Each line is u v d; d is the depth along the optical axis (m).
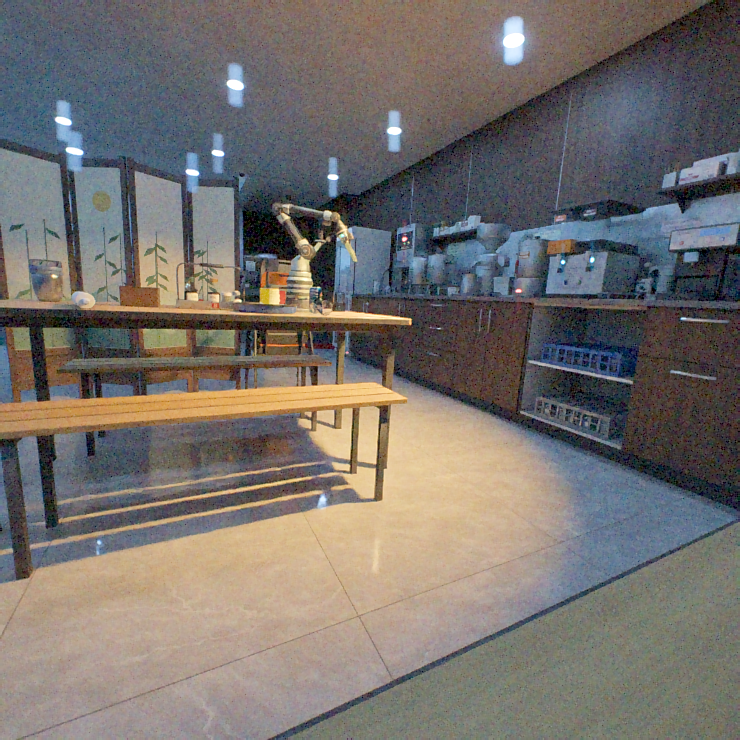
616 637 0.086
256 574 1.111
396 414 2.767
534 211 3.155
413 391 3.516
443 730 0.065
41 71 3.117
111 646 0.864
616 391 2.578
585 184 2.751
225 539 1.261
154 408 1.215
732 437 1.583
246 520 1.373
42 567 1.094
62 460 1.765
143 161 5.737
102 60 2.921
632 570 0.110
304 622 0.955
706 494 1.734
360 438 2.248
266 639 0.903
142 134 4.282
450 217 4.138
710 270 1.821
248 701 0.763
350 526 1.370
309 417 2.591
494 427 2.588
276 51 2.703
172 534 1.272
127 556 1.157
